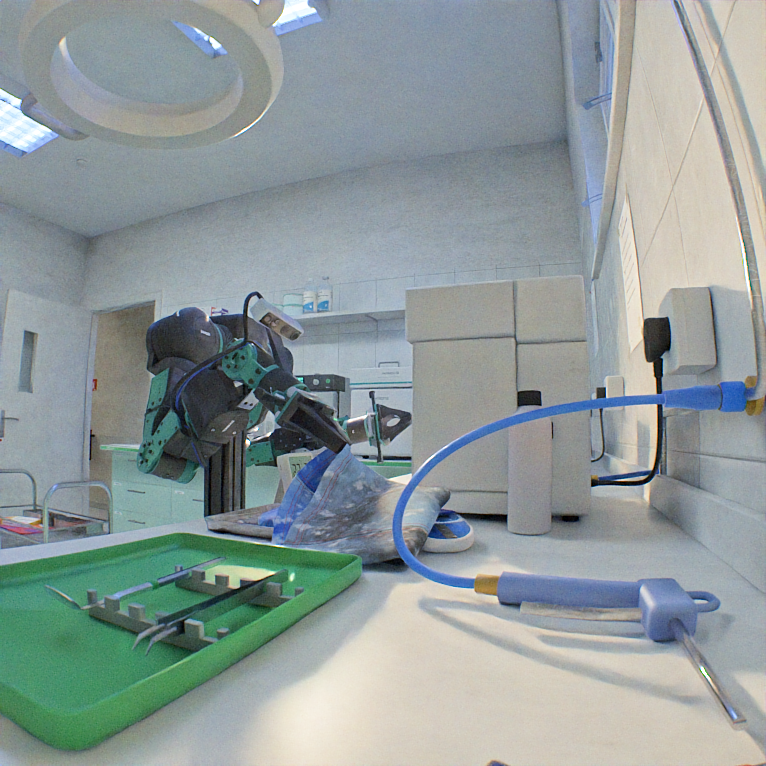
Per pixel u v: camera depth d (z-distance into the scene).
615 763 0.126
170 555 0.401
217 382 0.692
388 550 0.405
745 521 0.310
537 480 0.540
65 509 3.733
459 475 0.656
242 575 0.358
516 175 2.876
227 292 3.548
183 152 2.978
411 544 0.418
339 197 3.304
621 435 1.241
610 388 1.191
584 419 0.606
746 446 0.356
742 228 0.298
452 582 0.331
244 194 3.615
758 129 0.269
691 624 0.215
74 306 4.141
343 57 2.163
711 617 0.240
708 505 0.410
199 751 0.138
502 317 0.660
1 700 0.128
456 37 1.998
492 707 0.177
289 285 3.358
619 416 1.282
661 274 0.676
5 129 2.316
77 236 4.143
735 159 0.325
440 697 0.188
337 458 0.580
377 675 0.210
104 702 0.134
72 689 0.157
